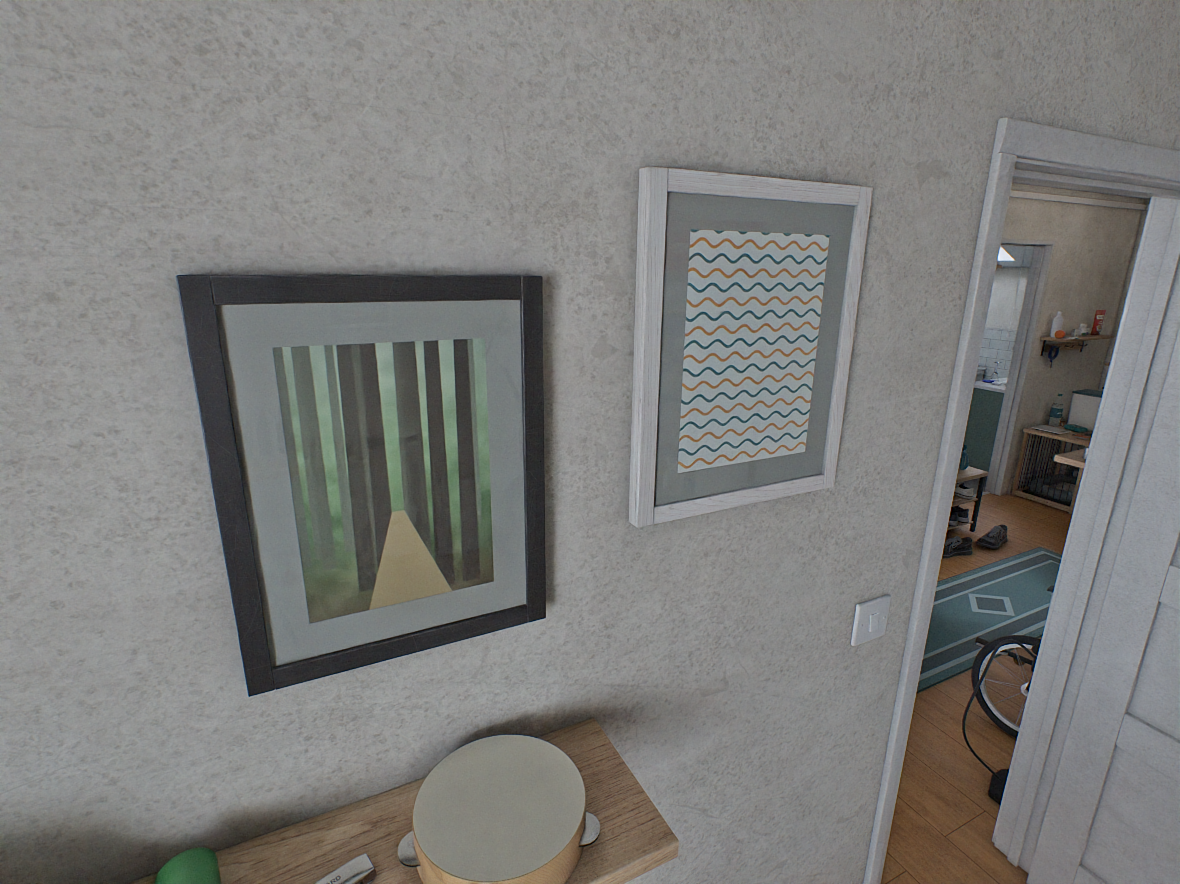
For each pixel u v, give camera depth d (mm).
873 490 1042
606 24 640
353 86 552
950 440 1084
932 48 852
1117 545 1589
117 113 484
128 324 521
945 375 1053
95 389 522
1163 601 1477
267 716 663
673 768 989
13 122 459
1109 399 1568
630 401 773
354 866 637
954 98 896
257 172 536
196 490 577
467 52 587
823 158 814
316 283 556
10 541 522
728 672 991
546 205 660
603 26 639
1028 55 945
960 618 3266
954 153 925
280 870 653
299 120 540
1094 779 1657
